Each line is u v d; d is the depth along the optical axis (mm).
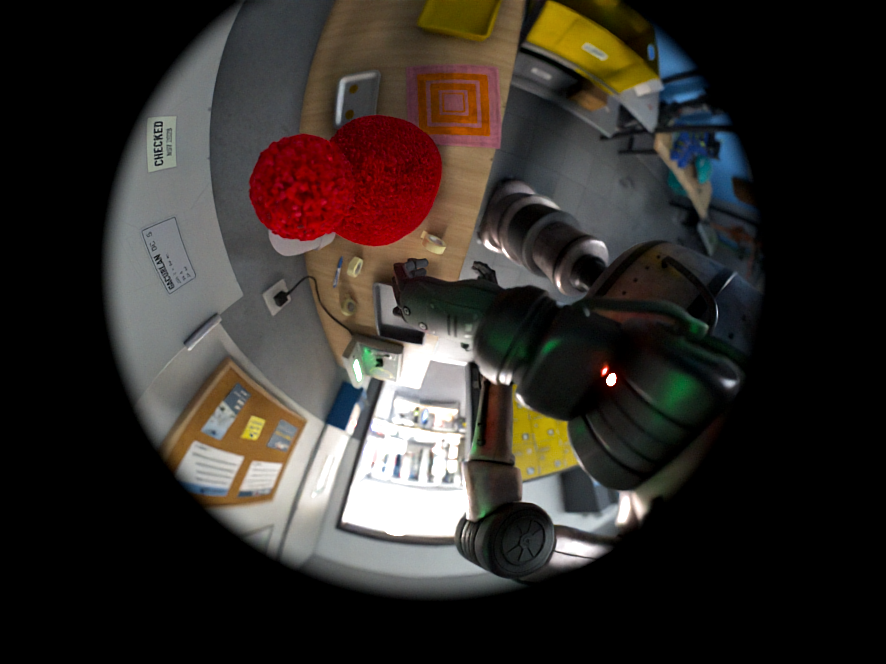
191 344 66
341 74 217
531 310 71
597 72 268
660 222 906
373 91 243
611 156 804
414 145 169
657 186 758
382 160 146
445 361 2196
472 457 140
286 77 161
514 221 722
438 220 384
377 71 209
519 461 773
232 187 179
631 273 161
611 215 1040
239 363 229
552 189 1056
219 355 176
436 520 995
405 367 718
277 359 372
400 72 222
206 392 110
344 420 703
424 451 5210
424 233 402
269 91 149
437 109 264
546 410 57
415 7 117
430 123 280
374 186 154
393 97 254
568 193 1044
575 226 534
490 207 972
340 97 242
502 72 203
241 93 99
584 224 1134
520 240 633
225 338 199
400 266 165
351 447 972
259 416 238
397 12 125
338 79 224
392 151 147
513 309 75
